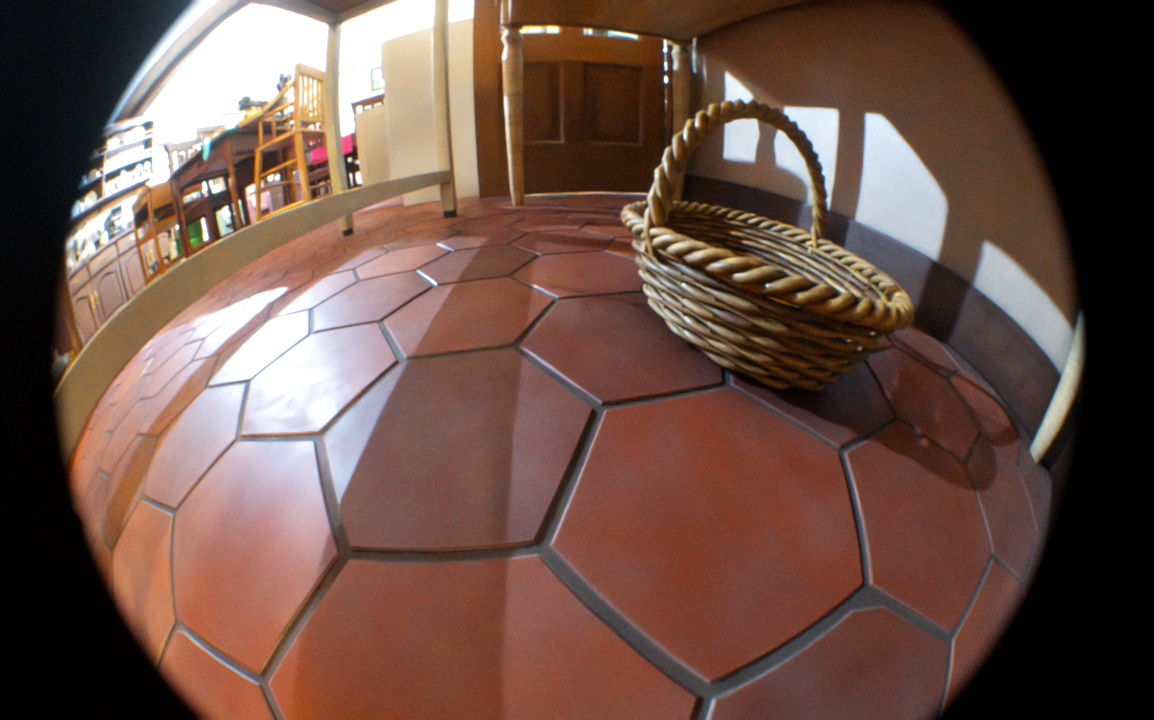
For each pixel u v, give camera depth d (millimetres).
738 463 154
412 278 400
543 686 72
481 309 310
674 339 258
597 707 64
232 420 168
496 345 255
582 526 131
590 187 1132
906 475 120
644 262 245
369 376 221
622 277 375
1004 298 124
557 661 81
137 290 941
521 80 696
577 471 158
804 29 294
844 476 136
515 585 107
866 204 376
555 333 268
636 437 174
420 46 848
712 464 155
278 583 84
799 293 132
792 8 277
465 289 355
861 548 97
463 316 299
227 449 145
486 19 684
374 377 220
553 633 91
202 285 126
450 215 810
